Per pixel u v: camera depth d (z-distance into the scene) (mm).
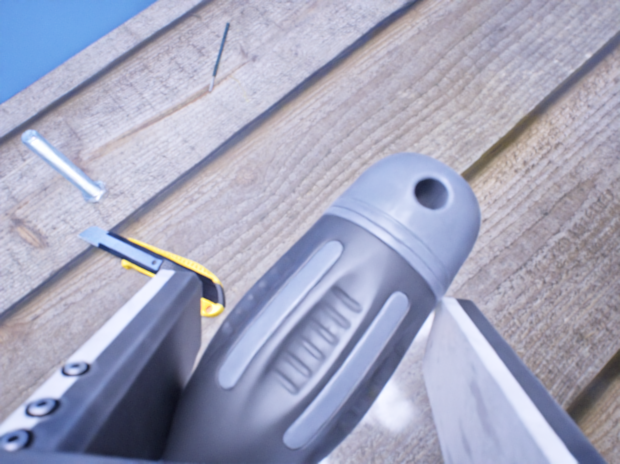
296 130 486
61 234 463
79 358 60
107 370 58
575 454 51
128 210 466
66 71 560
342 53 525
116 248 439
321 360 75
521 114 464
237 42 550
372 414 362
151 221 458
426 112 478
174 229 451
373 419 360
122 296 427
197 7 583
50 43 539
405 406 362
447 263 85
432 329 97
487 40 510
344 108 491
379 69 509
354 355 76
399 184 86
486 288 394
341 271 79
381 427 357
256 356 75
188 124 505
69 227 465
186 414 78
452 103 479
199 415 76
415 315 82
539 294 387
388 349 79
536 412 58
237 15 569
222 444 73
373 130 475
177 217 457
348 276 79
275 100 506
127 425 59
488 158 447
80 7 534
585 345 367
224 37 549
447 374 85
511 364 69
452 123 469
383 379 84
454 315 85
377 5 551
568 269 393
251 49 542
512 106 469
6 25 494
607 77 472
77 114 529
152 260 429
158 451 74
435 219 83
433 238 82
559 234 407
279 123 492
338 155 467
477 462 68
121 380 58
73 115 529
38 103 543
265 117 498
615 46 487
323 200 447
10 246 463
